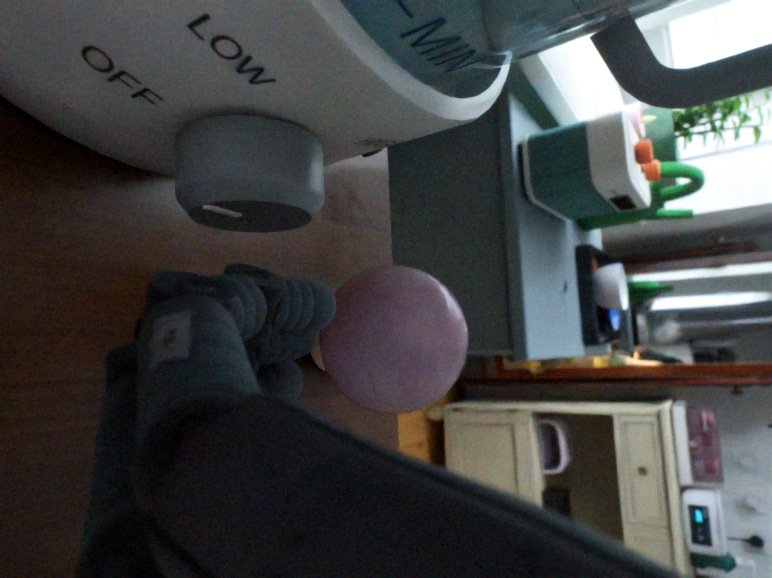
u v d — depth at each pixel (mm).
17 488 126
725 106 1097
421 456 1982
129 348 102
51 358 135
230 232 190
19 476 126
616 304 958
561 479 2046
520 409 1817
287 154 110
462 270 743
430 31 100
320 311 113
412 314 183
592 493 2032
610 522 1989
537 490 1783
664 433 1561
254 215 120
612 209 824
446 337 187
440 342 185
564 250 895
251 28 87
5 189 130
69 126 125
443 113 121
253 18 86
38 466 130
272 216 121
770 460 1765
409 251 794
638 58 151
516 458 1812
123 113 113
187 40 92
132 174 159
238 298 92
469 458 1913
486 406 1885
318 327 115
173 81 102
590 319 942
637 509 1598
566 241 914
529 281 704
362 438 51
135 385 89
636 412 1619
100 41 95
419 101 111
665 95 156
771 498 1756
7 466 124
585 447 2059
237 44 91
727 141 1483
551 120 1005
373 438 254
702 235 1807
